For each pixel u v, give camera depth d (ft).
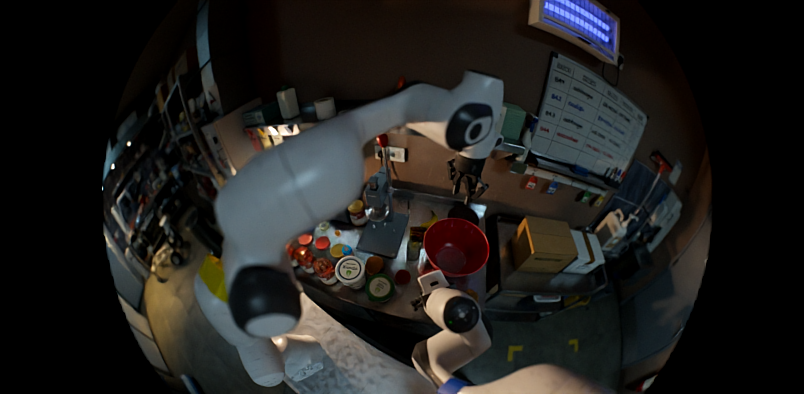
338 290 2.369
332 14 1.668
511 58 1.711
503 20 1.373
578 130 1.940
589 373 2.016
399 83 1.906
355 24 1.789
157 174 4.307
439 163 3.172
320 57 2.209
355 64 2.252
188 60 1.050
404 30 1.793
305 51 2.136
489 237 3.842
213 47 1.203
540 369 0.407
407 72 2.226
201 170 3.216
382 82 2.399
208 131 2.110
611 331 2.756
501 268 2.653
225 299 0.491
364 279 2.317
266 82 2.599
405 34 1.833
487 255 2.297
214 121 2.067
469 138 0.898
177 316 2.303
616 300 3.573
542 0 0.796
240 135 2.664
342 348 1.761
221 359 2.262
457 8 1.428
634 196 2.054
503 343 3.740
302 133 0.558
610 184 2.030
